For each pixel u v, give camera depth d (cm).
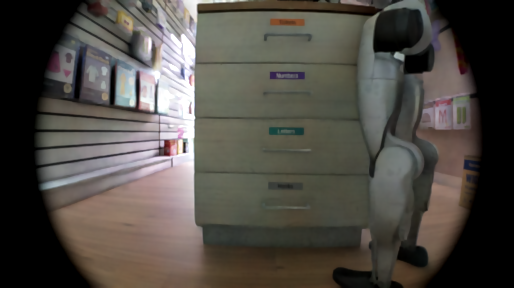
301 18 60.3
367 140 44.6
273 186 62.2
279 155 61.8
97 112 133.3
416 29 39.4
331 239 68.0
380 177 41.6
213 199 63.0
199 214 63.3
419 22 40.6
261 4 60.3
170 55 245.6
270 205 62.4
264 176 62.2
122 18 138.1
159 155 229.5
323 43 60.3
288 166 61.8
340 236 67.8
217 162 62.6
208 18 61.3
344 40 60.0
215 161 62.6
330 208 61.8
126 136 167.7
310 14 60.1
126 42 161.7
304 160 61.6
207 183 62.9
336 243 67.9
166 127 242.4
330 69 60.5
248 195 62.6
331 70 60.5
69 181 96.9
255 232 68.8
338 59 60.3
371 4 73.4
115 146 153.7
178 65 270.8
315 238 68.1
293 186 61.9
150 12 191.7
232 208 62.9
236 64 61.5
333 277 51.2
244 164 62.3
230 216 63.0
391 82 39.5
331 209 61.7
